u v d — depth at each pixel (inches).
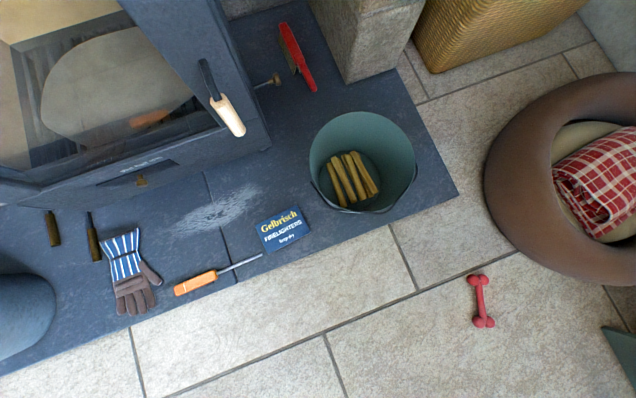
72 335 26.35
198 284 26.54
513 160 24.60
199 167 23.90
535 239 23.79
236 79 14.40
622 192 23.69
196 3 9.70
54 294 26.97
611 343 26.55
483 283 26.94
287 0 33.82
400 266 28.37
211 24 10.72
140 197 29.10
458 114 31.87
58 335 26.35
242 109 17.37
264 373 26.38
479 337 26.99
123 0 8.72
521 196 23.62
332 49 31.16
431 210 29.58
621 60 32.20
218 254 27.88
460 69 33.09
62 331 26.42
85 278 27.42
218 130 18.88
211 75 12.14
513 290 27.89
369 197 28.36
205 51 11.88
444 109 32.00
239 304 27.64
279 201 28.99
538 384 26.15
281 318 27.36
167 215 28.70
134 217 28.66
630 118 28.16
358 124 24.44
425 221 29.34
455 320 27.32
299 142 30.34
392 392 26.02
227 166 29.79
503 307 27.56
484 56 33.00
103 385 26.17
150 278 26.97
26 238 28.23
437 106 32.08
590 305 27.59
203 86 13.96
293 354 26.72
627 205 23.45
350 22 23.99
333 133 24.88
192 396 25.99
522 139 24.65
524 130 24.98
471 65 33.20
